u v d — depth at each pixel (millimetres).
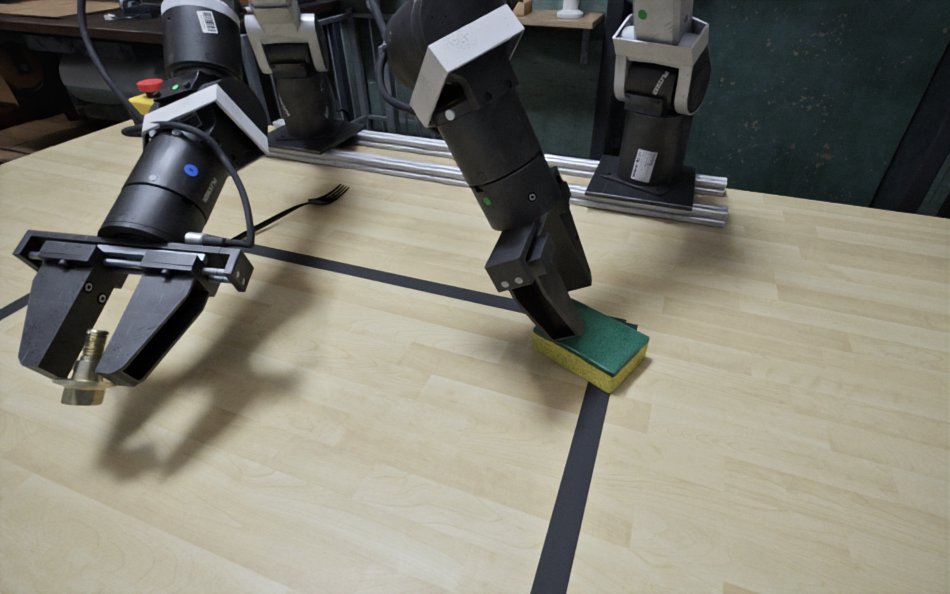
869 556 297
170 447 360
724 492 330
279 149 785
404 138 805
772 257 557
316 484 336
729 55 1658
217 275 347
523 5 1484
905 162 1572
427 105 316
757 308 485
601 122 1733
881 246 575
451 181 707
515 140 327
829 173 1745
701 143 1838
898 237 591
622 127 1906
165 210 352
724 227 611
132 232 342
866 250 568
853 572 290
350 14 1782
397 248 576
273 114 2223
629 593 281
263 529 311
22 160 791
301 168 761
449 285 517
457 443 362
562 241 412
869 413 382
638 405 389
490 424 375
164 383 410
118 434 369
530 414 383
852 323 466
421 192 693
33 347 309
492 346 443
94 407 390
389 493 331
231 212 648
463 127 320
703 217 614
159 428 374
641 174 627
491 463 348
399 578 288
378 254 566
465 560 296
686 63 531
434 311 483
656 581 286
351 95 1892
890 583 285
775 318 473
